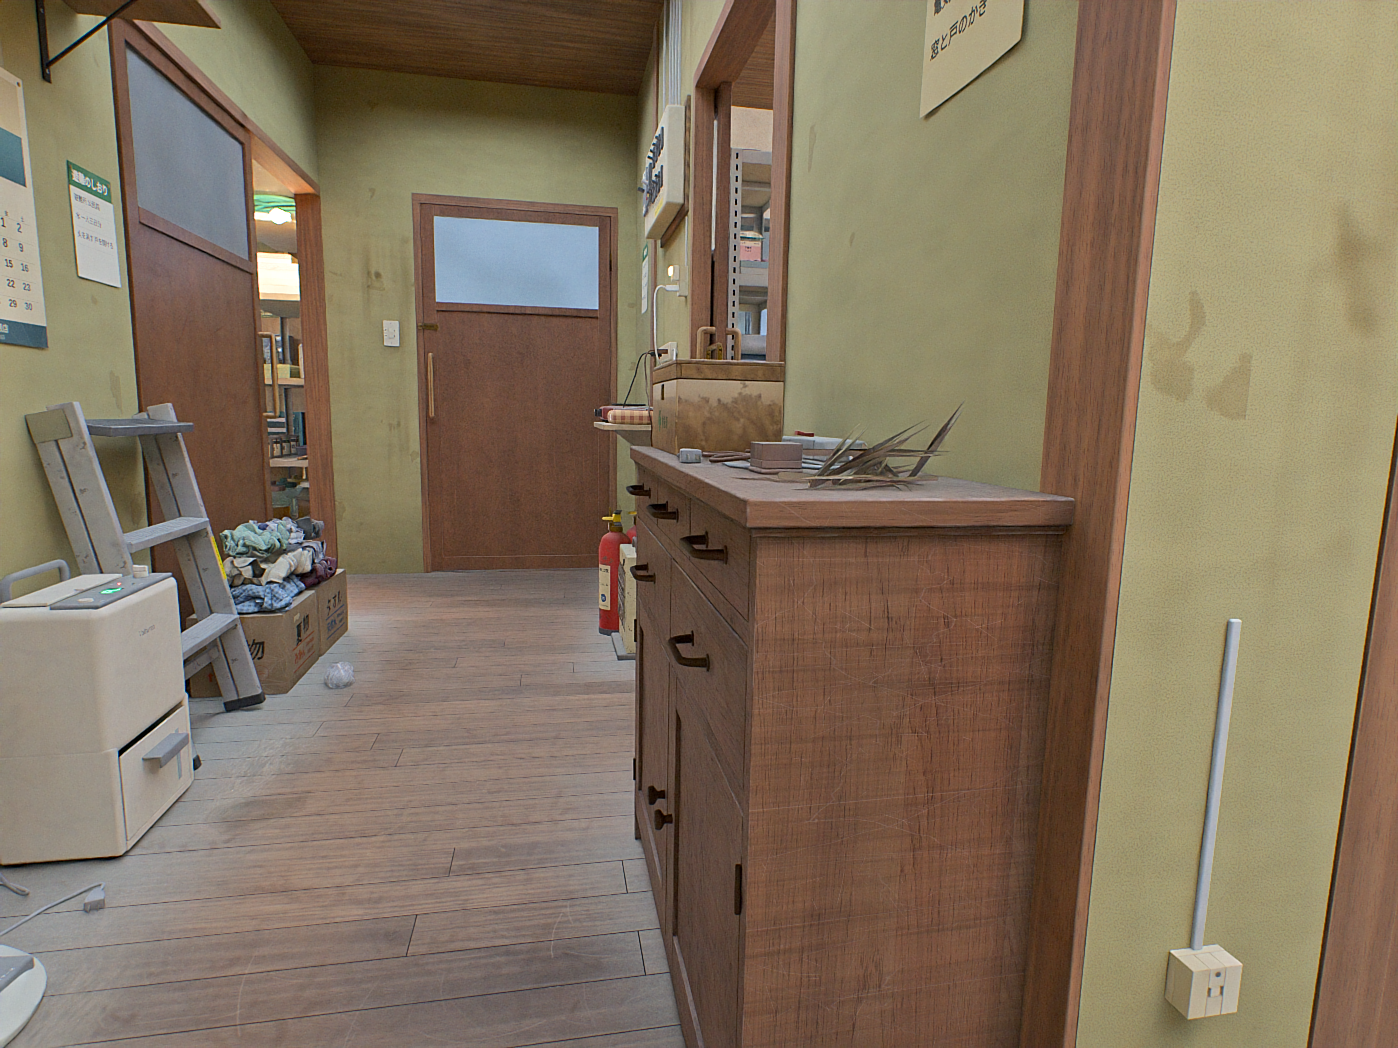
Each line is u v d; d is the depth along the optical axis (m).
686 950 1.017
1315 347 0.635
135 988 1.143
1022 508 0.657
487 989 1.156
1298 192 0.611
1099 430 0.636
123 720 1.459
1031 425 0.745
